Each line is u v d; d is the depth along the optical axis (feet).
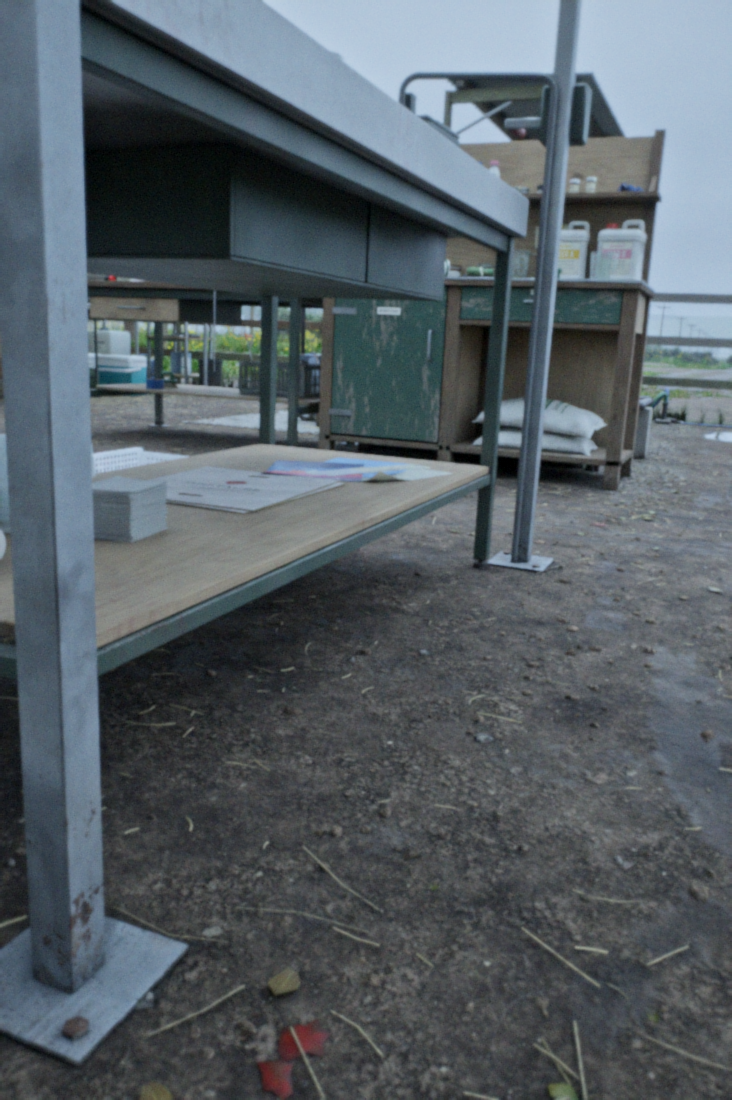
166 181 4.198
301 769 3.838
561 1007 2.521
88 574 2.273
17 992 2.444
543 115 7.003
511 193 6.404
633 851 3.328
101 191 4.348
